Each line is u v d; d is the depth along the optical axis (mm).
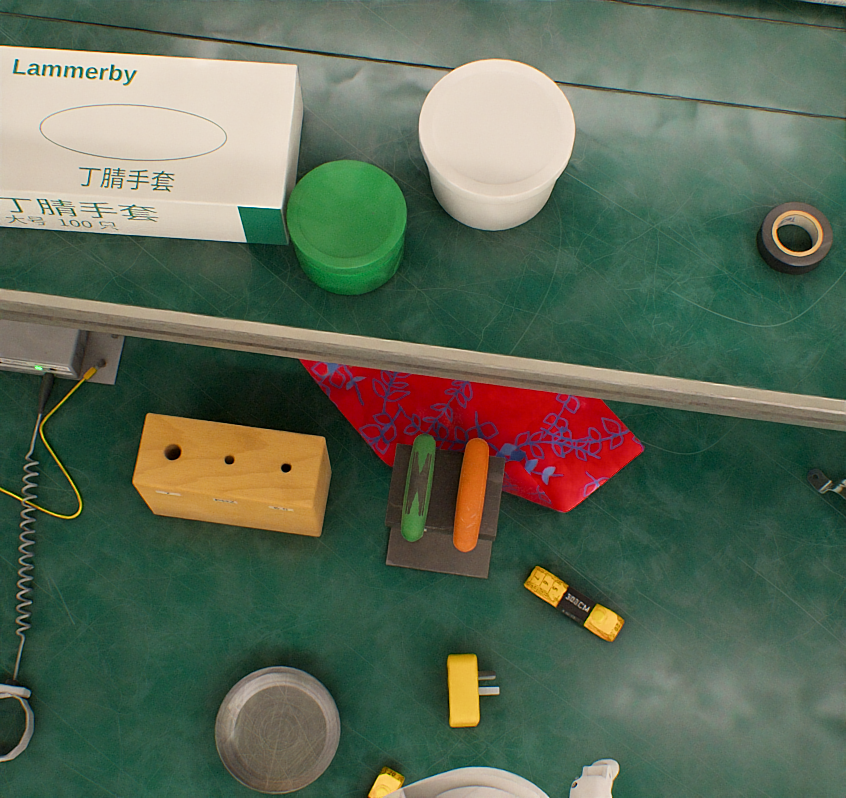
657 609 1382
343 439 1432
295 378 1452
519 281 1114
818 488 1418
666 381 1099
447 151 1064
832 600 1386
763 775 1334
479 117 1073
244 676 1358
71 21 1186
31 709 1347
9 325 1425
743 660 1367
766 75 1173
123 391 1446
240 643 1368
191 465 1304
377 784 1303
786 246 1126
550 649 1369
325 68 1172
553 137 1068
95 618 1374
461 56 1177
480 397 1434
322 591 1384
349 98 1164
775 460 1429
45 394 1430
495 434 1422
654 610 1381
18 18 1184
